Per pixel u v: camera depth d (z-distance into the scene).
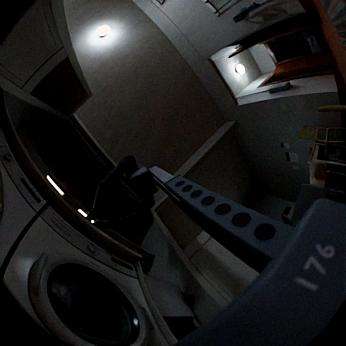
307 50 4.000
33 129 0.748
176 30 2.095
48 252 0.219
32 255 0.138
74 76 0.689
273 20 0.967
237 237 0.280
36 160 0.646
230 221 0.332
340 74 1.137
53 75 0.487
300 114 1.823
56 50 0.316
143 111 2.472
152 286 0.636
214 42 1.910
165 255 1.256
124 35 1.915
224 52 2.574
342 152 1.465
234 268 0.707
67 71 0.596
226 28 1.532
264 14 0.965
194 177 3.232
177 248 1.087
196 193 0.518
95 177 2.154
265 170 3.710
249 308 0.056
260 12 0.971
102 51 1.792
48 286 0.102
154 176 0.954
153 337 0.192
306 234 0.087
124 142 2.373
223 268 0.746
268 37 1.416
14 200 0.182
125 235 1.954
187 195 0.526
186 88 2.847
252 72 3.932
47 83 0.490
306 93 1.494
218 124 3.402
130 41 2.024
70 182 1.669
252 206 4.552
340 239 0.059
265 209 4.126
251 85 3.627
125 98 2.255
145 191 0.953
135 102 2.365
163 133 2.737
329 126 1.475
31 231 0.200
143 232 1.774
